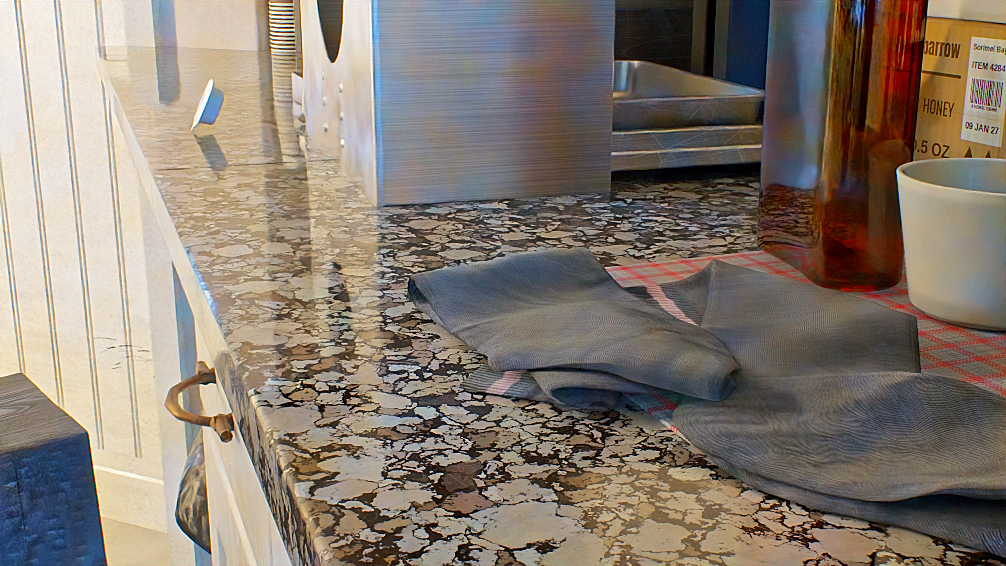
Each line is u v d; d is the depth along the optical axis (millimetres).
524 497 339
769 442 361
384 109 684
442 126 697
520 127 711
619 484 347
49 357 2261
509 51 696
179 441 1859
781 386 405
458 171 707
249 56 1557
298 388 420
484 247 609
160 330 1818
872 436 365
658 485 346
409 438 378
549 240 623
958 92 685
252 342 467
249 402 418
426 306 505
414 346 463
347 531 319
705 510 331
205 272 563
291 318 496
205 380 723
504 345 435
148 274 1800
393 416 395
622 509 332
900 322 437
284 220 666
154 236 1776
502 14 690
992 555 307
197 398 1842
